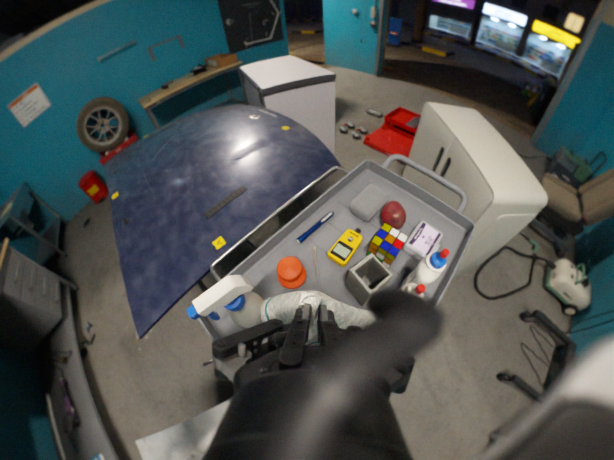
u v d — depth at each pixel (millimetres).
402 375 101
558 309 999
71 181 1807
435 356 1036
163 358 1097
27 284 763
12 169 1055
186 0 1599
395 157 703
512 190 624
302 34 8710
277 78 1436
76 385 761
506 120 2735
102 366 1002
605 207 733
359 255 557
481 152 761
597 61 840
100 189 2032
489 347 995
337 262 537
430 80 3687
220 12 1996
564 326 909
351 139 2303
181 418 874
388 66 4232
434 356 1037
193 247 639
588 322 731
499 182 651
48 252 1445
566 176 1543
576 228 995
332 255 539
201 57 2298
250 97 1946
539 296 1103
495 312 1119
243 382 84
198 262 615
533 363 844
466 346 1034
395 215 546
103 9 1015
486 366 930
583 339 701
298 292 252
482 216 706
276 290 516
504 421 688
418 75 3864
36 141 1204
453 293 1248
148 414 857
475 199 741
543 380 750
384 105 2832
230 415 52
